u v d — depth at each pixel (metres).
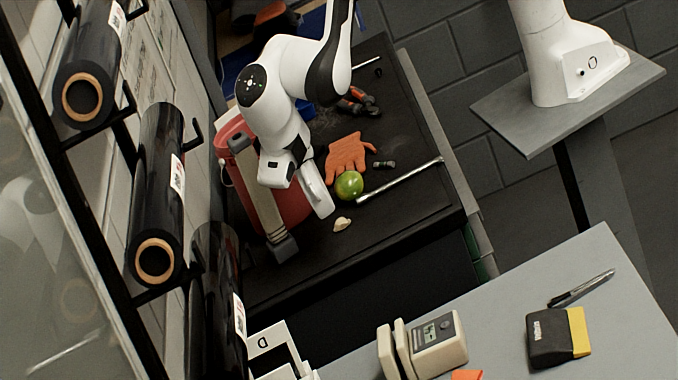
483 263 2.783
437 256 2.558
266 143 2.408
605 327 2.129
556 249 2.400
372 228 2.609
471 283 2.584
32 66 1.814
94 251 1.767
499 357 2.200
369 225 2.625
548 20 2.632
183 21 3.537
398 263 2.554
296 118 2.412
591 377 2.037
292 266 2.630
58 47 2.017
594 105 2.607
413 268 2.561
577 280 2.283
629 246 2.819
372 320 2.586
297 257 2.653
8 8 1.791
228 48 4.127
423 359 2.222
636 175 4.458
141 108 2.512
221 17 4.463
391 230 2.565
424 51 4.637
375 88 3.219
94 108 1.710
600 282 2.235
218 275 2.106
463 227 2.581
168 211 1.832
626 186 4.430
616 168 2.762
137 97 2.512
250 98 2.327
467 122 4.728
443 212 2.538
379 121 3.038
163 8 3.317
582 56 2.663
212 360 1.871
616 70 2.677
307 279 2.561
